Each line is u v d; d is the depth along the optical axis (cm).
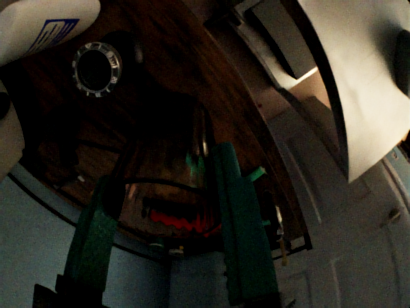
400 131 21.0
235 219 5.2
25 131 12.8
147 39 10.7
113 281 31.0
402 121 18.7
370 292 16.8
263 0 44.6
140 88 13.6
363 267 26.5
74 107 14.4
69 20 5.5
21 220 19.2
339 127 27.0
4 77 7.6
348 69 16.0
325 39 14.0
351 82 17.3
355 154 28.0
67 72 11.6
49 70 11.0
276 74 75.0
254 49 68.1
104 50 7.5
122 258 37.4
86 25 7.8
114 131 16.7
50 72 11.2
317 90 91.3
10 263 11.5
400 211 23.7
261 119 15.5
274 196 24.7
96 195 8.6
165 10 9.1
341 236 41.4
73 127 14.5
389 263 17.4
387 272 15.7
